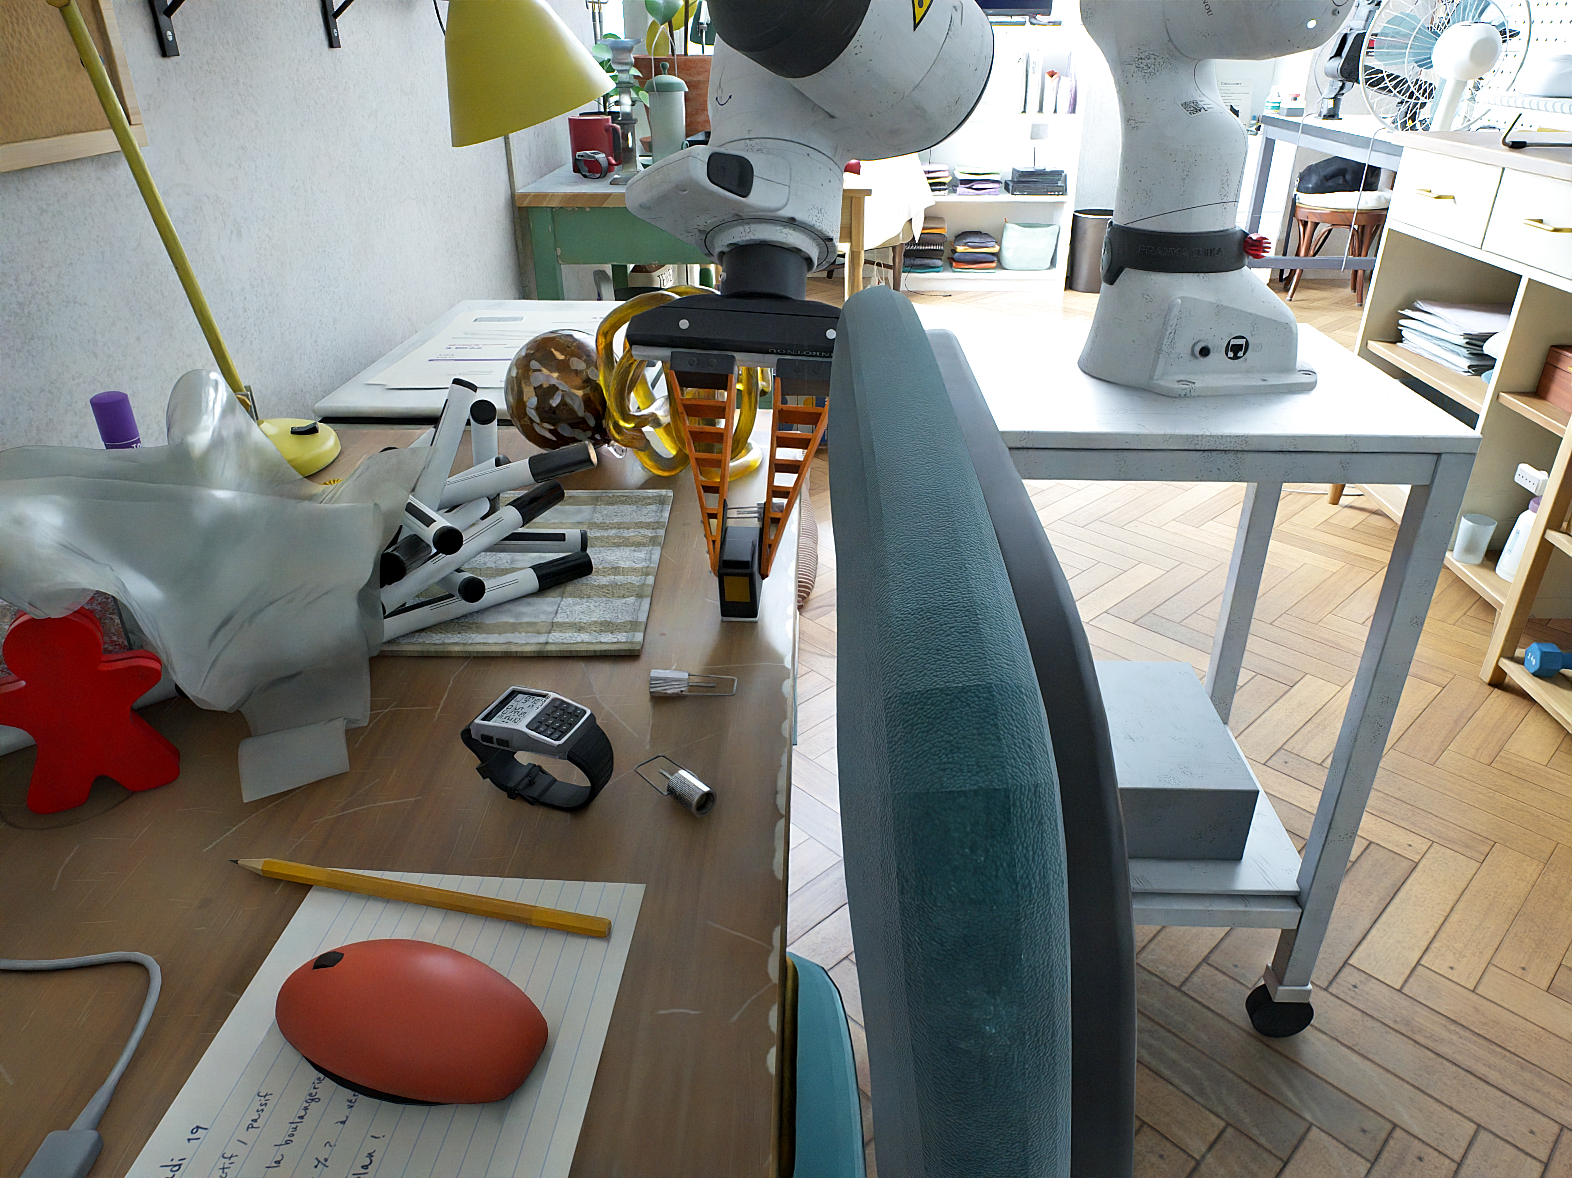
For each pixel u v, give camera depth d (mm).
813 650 2012
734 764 503
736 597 610
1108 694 1305
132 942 405
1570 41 1845
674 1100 346
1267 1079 1191
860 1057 1219
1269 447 899
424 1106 343
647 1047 364
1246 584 1348
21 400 706
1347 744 1050
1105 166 4750
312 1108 342
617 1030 370
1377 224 4386
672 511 764
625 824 465
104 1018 374
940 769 181
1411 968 1330
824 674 1938
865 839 207
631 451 871
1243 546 1325
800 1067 635
